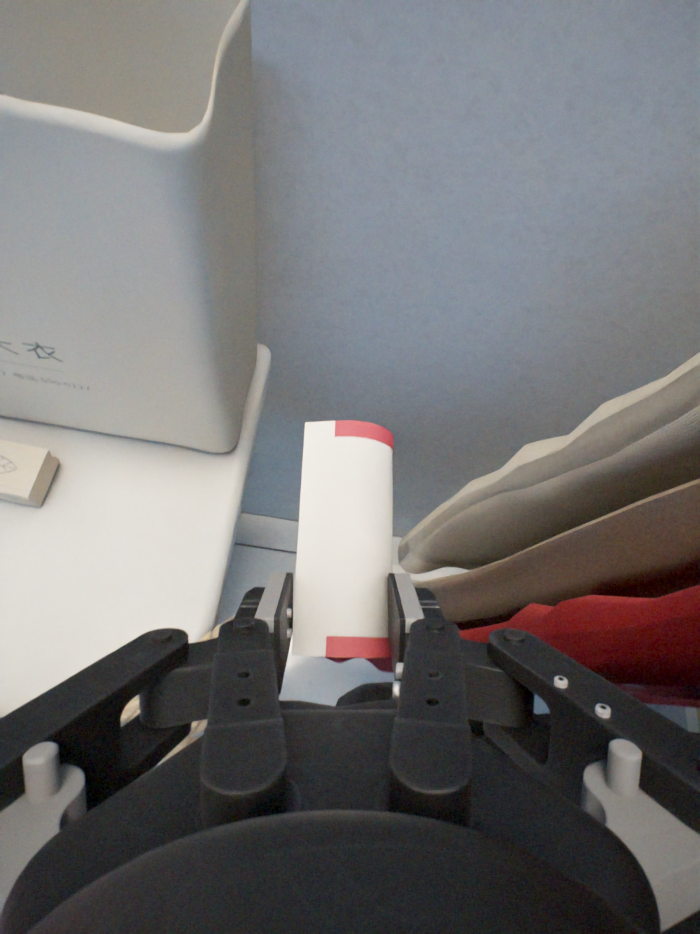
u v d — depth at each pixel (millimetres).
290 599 169
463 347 530
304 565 173
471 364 555
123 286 263
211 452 456
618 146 323
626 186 346
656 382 198
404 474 866
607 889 66
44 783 86
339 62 297
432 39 281
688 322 458
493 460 774
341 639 163
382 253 426
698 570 239
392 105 316
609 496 264
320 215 398
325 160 355
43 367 351
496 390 597
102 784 103
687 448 201
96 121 181
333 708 103
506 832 74
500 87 299
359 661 1117
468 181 357
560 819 77
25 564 401
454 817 71
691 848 80
